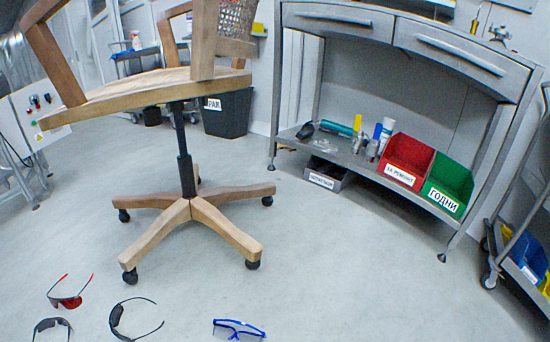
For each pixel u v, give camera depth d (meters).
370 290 0.730
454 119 0.592
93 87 2.546
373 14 0.300
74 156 1.621
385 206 0.996
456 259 0.798
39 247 0.968
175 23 1.100
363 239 0.864
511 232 0.594
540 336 0.527
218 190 0.836
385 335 0.640
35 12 0.136
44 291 0.813
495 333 0.589
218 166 1.230
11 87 4.506
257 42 0.965
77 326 0.720
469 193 0.592
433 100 0.609
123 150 1.521
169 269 0.821
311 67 0.928
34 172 1.084
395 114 0.826
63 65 0.270
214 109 1.323
